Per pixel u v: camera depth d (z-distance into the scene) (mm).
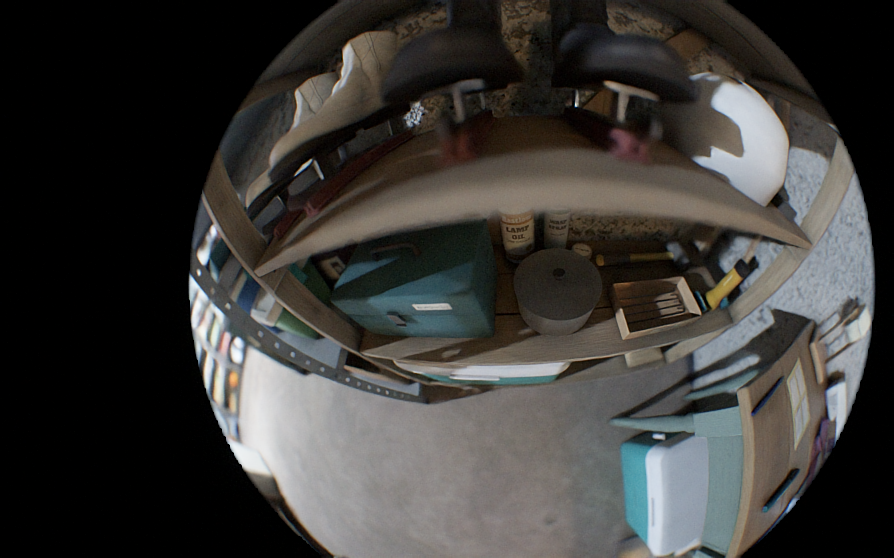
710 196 97
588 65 67
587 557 238
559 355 389
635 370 756
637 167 111
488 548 299
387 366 494
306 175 207
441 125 78
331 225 90
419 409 758
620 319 408
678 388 768
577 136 162
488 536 356
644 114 290
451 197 92
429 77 61
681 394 745
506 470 606
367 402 732
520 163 108
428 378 744
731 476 89
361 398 739
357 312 309
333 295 277
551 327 370
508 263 540
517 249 489
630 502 398
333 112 71
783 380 105
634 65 51
